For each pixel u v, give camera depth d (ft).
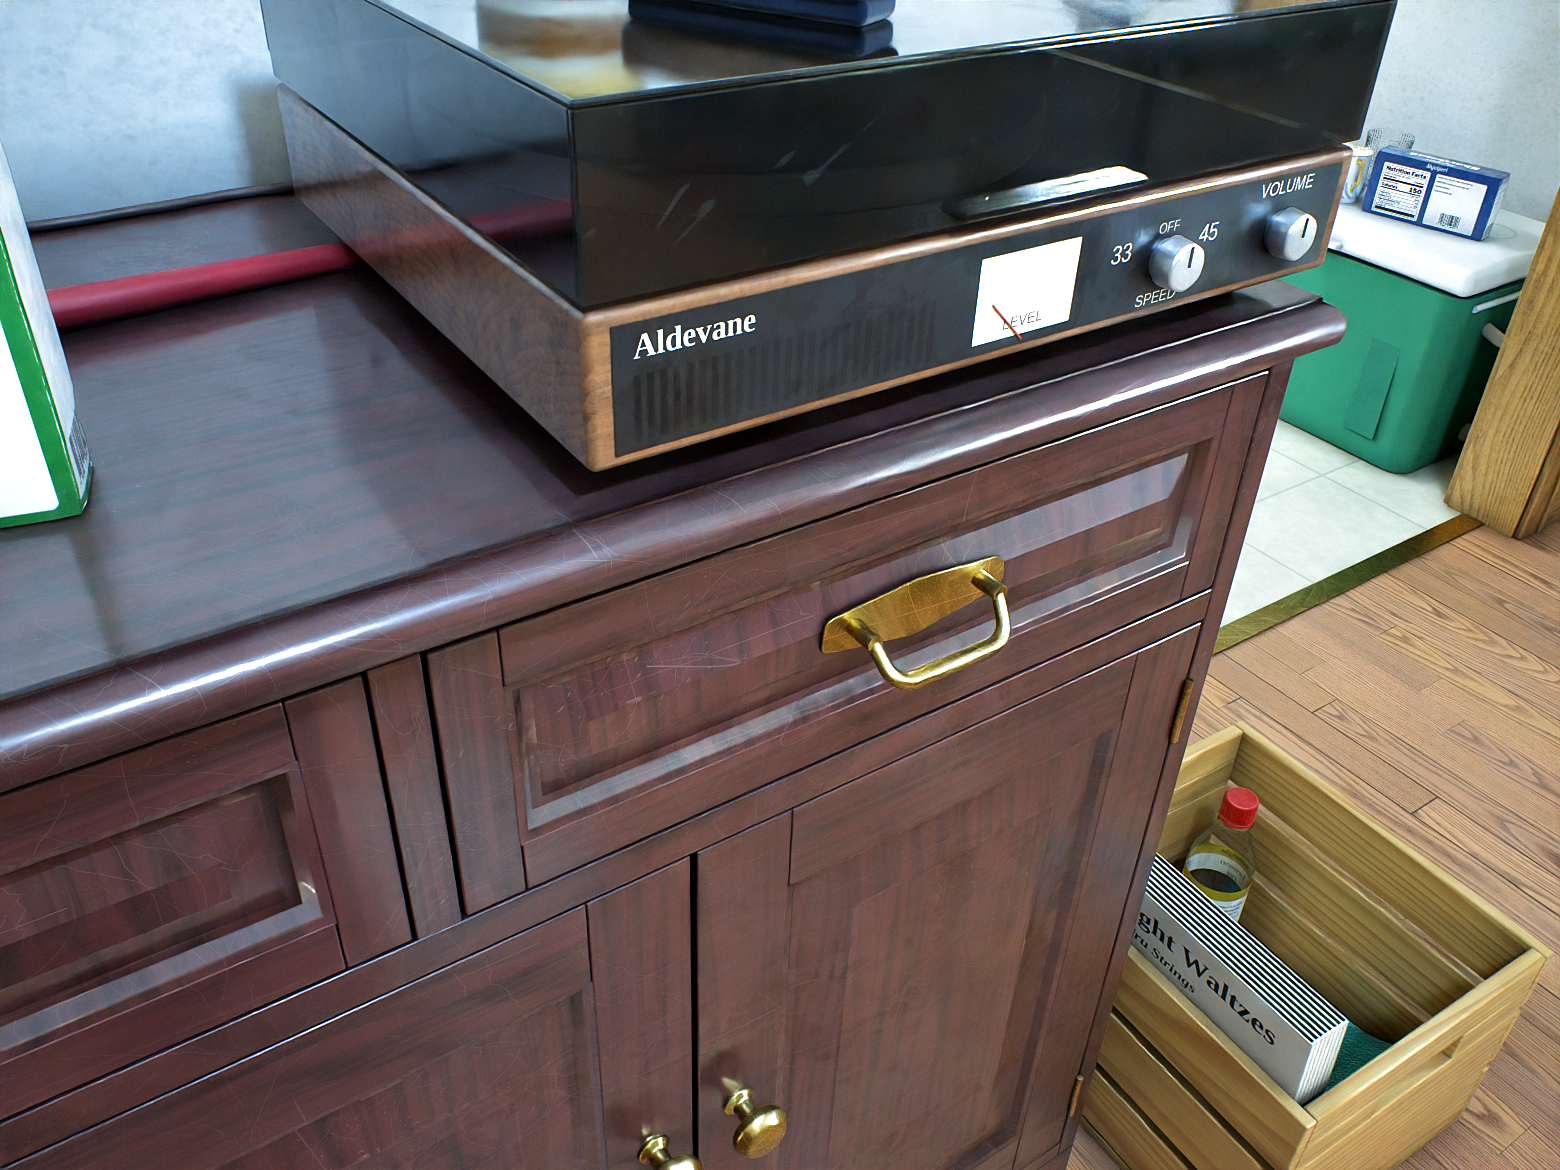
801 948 2.372
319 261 2.112
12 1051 1.486
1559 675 6.148
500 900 1.819
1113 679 2.481
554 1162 2.251
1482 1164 4.059
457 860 1.736
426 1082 1.956
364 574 1.441
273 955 1.633
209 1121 1.712
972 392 1.859
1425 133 8.265
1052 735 2.455
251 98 2.477
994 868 2.592
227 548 1.475
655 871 1.987
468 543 1.498
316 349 1.911
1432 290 7.104
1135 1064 3.794
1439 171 7.283
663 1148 2.360
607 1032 2.118
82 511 1.529
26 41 2.229
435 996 1.841
